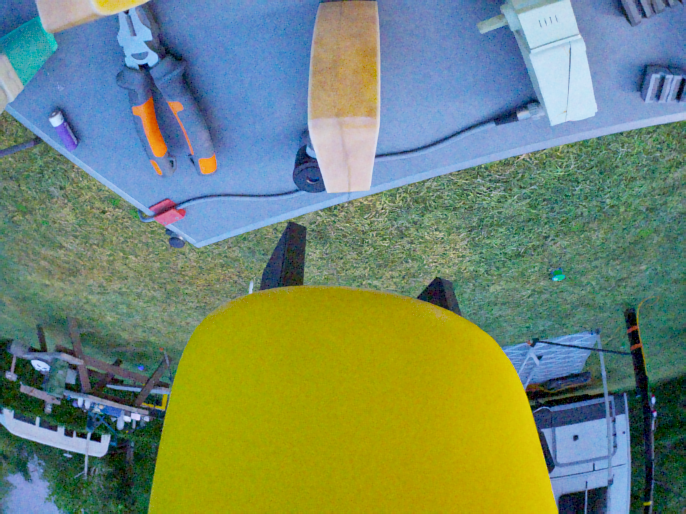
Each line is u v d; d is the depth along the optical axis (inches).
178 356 153.67
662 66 7.94
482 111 11.20
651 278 71.78
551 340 113.40
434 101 11.06
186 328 115.08
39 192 52.72
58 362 110.82
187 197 15.96
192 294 89.13
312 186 11.99
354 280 77.49
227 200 16.12
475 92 10.56
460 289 76.48
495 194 49.68
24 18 7.10
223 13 8.51
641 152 39.24
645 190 45.75
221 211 16.87
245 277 77.99
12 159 43.38
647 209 49.67
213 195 15.81
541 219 54.05
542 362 142.09
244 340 2.00
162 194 15.77
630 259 64.34
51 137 12.14
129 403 133.77
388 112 11.61
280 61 10.01
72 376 238.38
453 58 9.58
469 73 9.97
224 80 10.58
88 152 13.15
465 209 54.53
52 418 232.62
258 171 14.40
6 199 53.63
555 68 7.67
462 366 2.08
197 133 11.32
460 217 55.91
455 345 2.19
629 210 50.61
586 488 142.82
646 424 70.95
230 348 1.98
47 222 61.18
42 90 9.96
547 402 203.42
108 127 12.03
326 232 61.66
